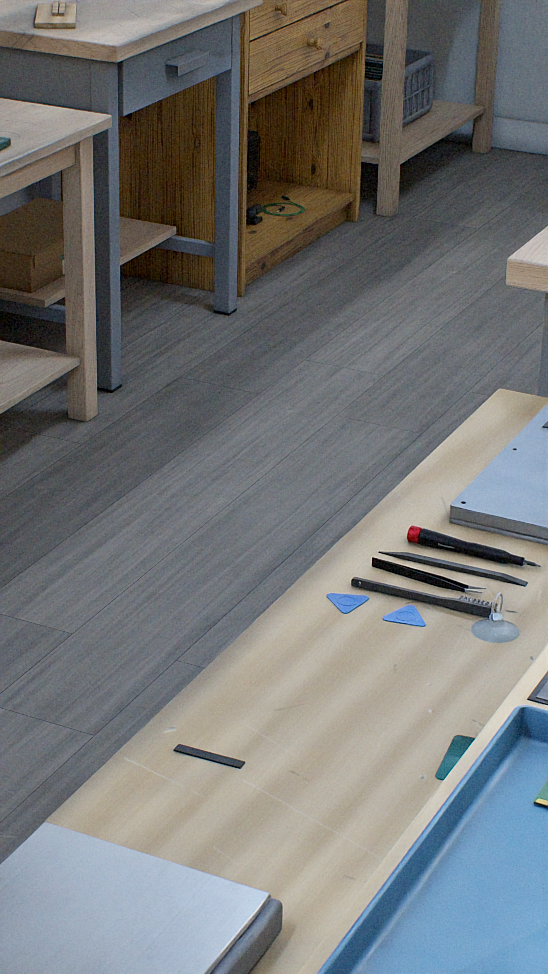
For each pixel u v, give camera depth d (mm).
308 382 4295
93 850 1436
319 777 1599
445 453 2170
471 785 851
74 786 2896
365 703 1701
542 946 772
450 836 835
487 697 1714
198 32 4222
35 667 3196
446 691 1722
